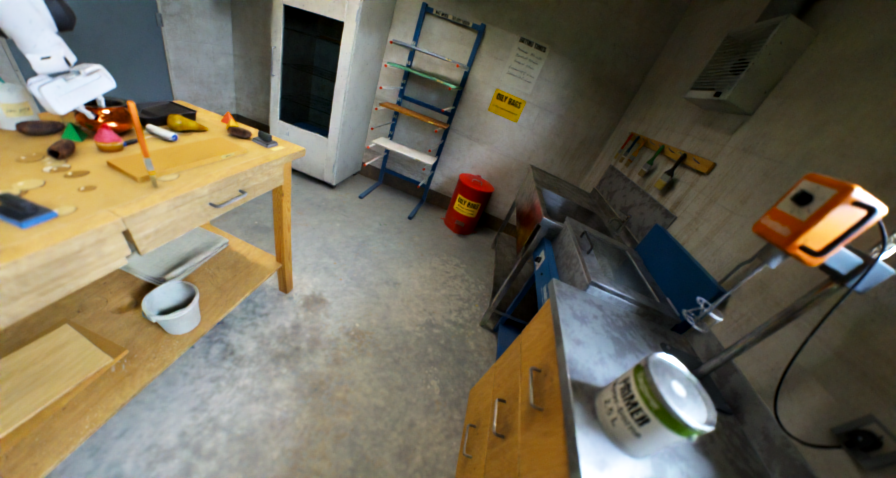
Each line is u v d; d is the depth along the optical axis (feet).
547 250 4.307
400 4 6.636
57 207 1.473
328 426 3.464
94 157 1.955
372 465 3.280
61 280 1.443
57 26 1.694
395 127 8.612
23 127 1.786
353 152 8.490
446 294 6.455
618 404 1.557
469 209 8.283
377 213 8.149
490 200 9.321
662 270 3.580
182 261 3.565
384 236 7.380
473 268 7.640
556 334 2.335
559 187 6.490
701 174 3.639
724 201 3.109
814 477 1.472
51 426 1.881
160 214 1.903
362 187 9.095
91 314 2.667
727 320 2.573
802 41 2.507
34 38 1.505
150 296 2.732
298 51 6.989
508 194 9.065
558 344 2.228
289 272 4.673
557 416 1.881
